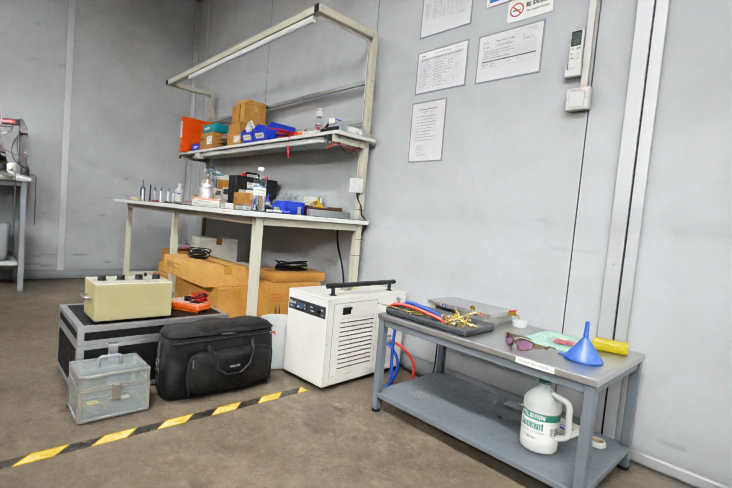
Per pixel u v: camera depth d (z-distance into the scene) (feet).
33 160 12.503
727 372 4.573
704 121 4.763
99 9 13.214
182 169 15.419
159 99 14.653
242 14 12.859
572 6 5.834
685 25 4.908
